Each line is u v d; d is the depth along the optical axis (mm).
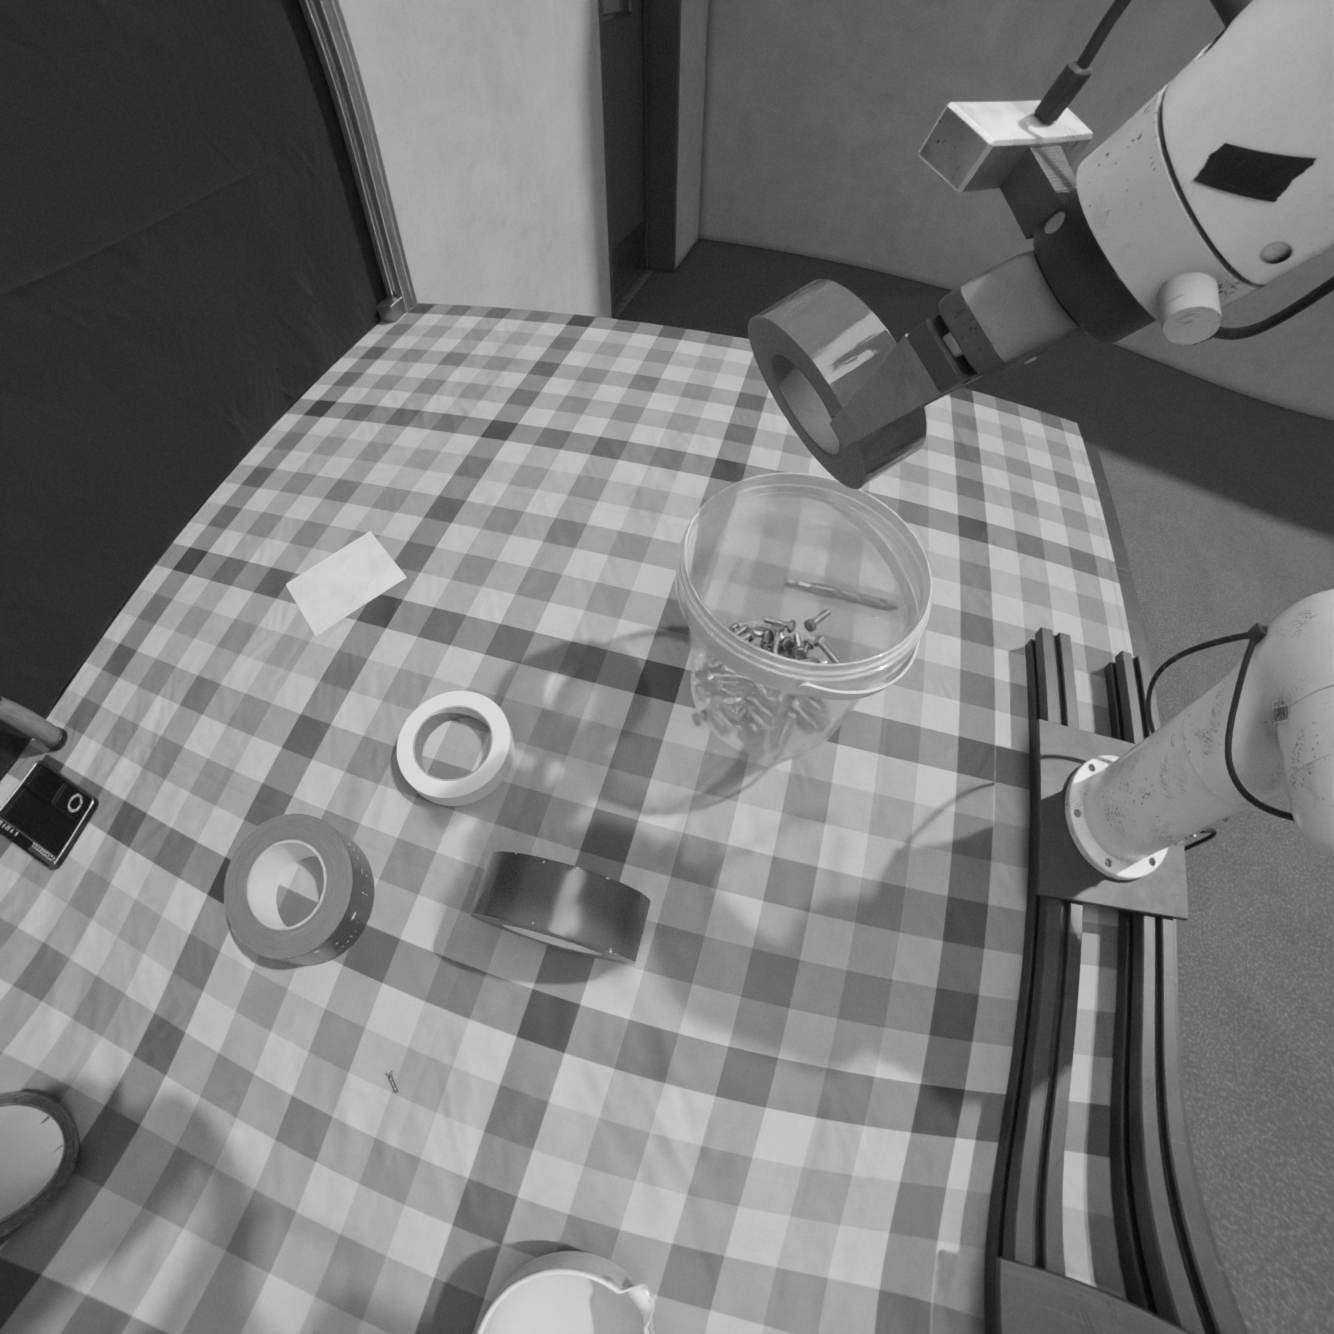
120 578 674
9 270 461
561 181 1558
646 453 825
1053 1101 384
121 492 640
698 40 2149
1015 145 171
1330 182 120
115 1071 408
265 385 838
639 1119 423
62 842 512
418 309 1070
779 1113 425
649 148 2387
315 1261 349
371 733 599
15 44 443
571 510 765
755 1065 446
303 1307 335
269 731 597
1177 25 1802
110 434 601
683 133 2384
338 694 622
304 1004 457
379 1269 349
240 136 621
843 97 2314
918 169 2493
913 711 620
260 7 598
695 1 1973
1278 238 131
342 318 953
